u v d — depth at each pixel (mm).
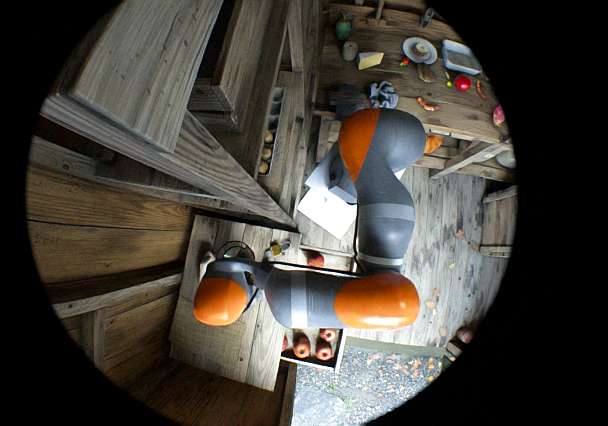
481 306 1434
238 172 251
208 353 785
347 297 422
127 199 620
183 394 752
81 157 368
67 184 431
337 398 1501
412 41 999
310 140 1922
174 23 93
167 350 918
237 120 313
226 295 479
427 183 1695
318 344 891
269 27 376
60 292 416
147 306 762
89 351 454
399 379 1456
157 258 797
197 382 849
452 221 1608
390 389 1453
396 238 469
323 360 901
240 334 781
